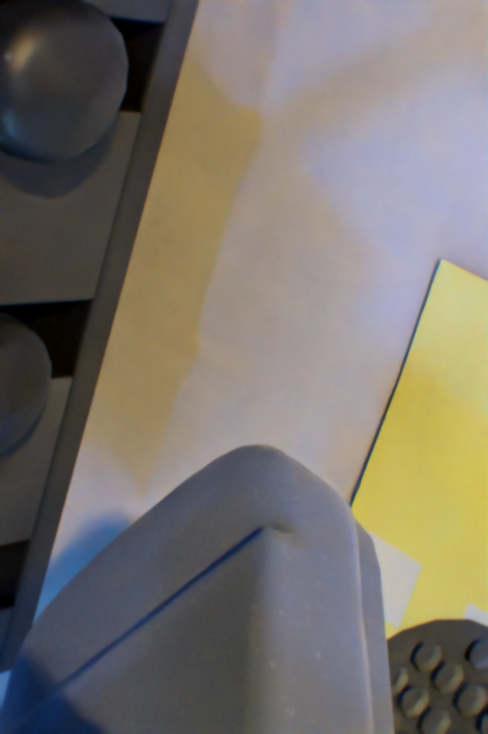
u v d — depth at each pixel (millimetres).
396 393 374
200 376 426
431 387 367
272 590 98
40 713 114
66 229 312
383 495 379
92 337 334
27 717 115
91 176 310
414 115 367
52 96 258
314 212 392
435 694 128
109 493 458
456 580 366
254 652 93
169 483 439
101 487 460
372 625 106
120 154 313
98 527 463
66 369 337
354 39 377
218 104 412
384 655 104
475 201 357
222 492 118
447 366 363
